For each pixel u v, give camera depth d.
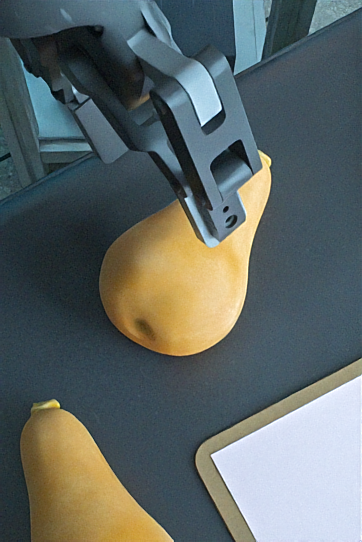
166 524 0.415
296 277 0.456
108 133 0.406
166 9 1.234
